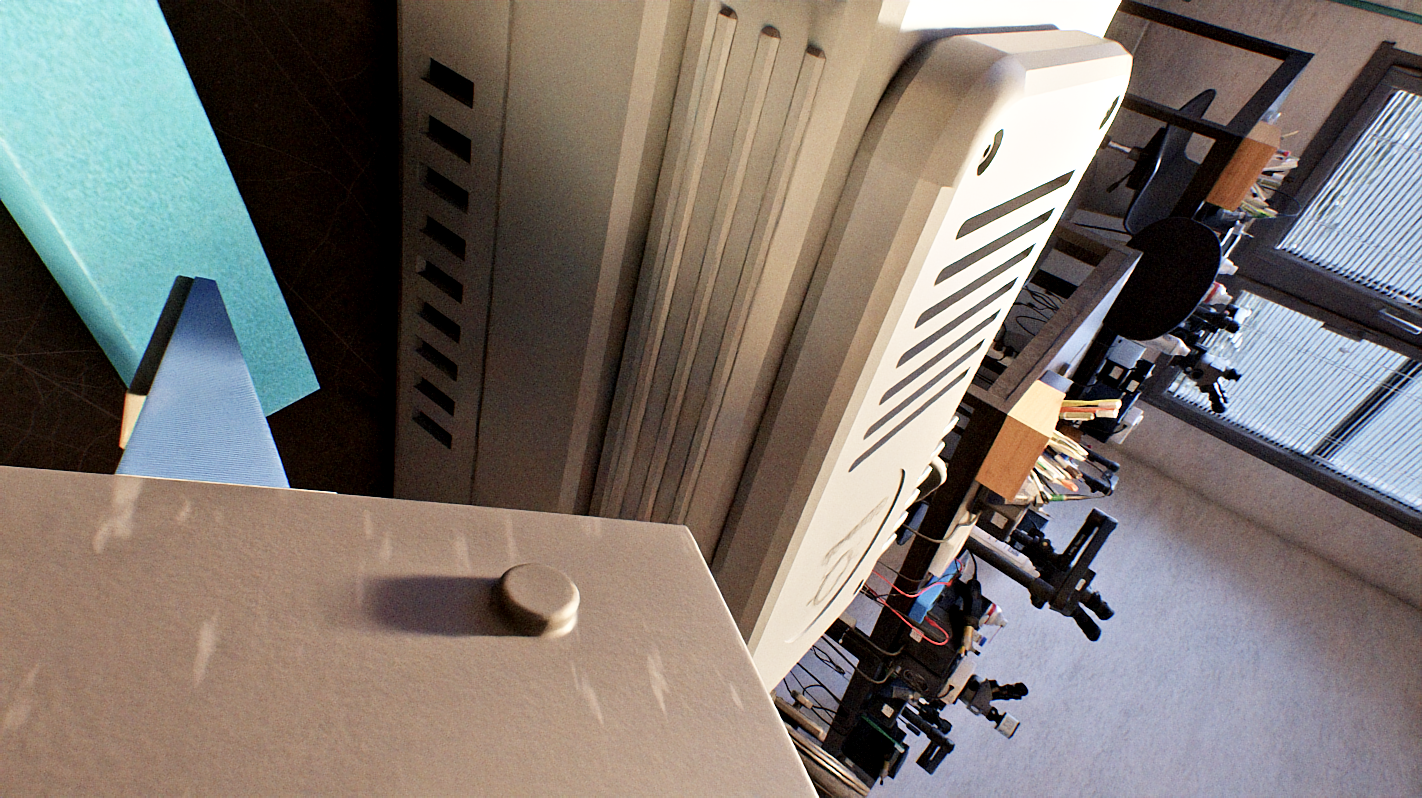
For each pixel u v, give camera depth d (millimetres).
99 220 129
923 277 129
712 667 62
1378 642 3912
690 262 142
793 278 133
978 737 3446
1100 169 3801
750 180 129
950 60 117
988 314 187
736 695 61
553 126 150
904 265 124
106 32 118
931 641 2031
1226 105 3371
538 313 172
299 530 58
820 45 115
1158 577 4044
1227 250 3380
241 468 83
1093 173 2404
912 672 2263
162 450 81
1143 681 3677
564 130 149
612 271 155
